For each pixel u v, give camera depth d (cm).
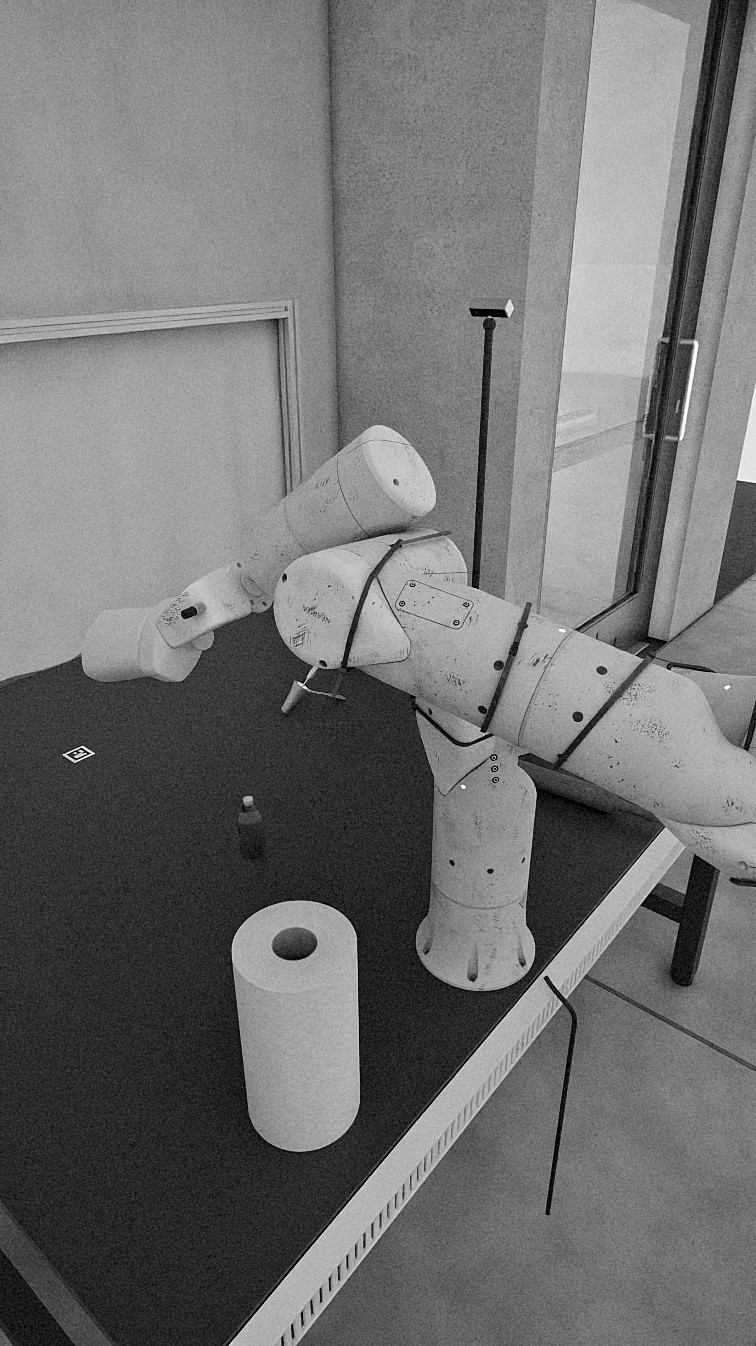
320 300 248.2
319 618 69.9
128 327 177.7
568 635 65.6
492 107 202.6
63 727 167.8
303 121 225.5
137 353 187.1
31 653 188.0
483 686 65.4
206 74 200.6
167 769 154.1
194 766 154.9
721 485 371.0
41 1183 86.5
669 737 60.2
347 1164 87.9
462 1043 101.0
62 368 174.9
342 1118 89.5
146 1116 93.0
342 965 81.5
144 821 140.3
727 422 353.4
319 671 188.8
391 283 237.8
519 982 109.2
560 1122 114.4
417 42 208.9
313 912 88.0
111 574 197.2
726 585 441.7
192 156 203.8
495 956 107.5
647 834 136.1
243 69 207.6
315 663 71.5
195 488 210.3
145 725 168.2
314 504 81.1
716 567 399.8
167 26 190.2
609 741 61.7
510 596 253.2
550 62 194.0
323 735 164.3
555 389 238.2
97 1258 80.1
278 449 227.6
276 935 85.1
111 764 155.7
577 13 196.4
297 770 153.4
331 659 70.4
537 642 64.8
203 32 197.0
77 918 120.2
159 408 195.9
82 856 132.4
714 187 300.5
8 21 165.9
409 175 222.7
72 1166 88.0
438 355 236.1
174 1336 74.4
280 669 189.9
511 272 213.9
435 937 110.3
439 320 232.1
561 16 192.3
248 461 221.9
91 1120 92.6
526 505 244.7
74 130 181.2
